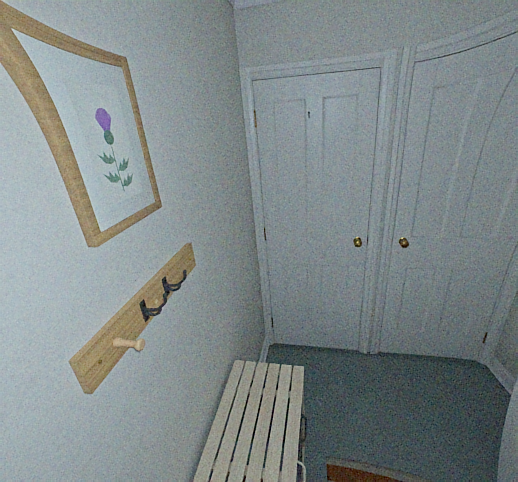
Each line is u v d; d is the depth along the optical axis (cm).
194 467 108.0
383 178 169.1
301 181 182.3
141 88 73.7
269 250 207.4
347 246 194.5
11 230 43.8
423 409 184.4
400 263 192.5
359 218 184.4
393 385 201.1
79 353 54.7
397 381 203.7
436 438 170.1
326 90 156.7
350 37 144.3
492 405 187.5
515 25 135.6
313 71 153.0
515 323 186.8
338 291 212.9
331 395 198.3
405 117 154.1
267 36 150.8
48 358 49.8
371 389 199.8
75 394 55.3
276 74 156.9
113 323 62.2
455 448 166.8
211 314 122.5
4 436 46.2
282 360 229.4
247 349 183.6
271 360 230.3
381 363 219.0
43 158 48.3
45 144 48.7
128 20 69.7
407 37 140.7
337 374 213.4
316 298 217.9
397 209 177.4
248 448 107.5
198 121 108.0
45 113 46.6
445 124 154.0
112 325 61.9
